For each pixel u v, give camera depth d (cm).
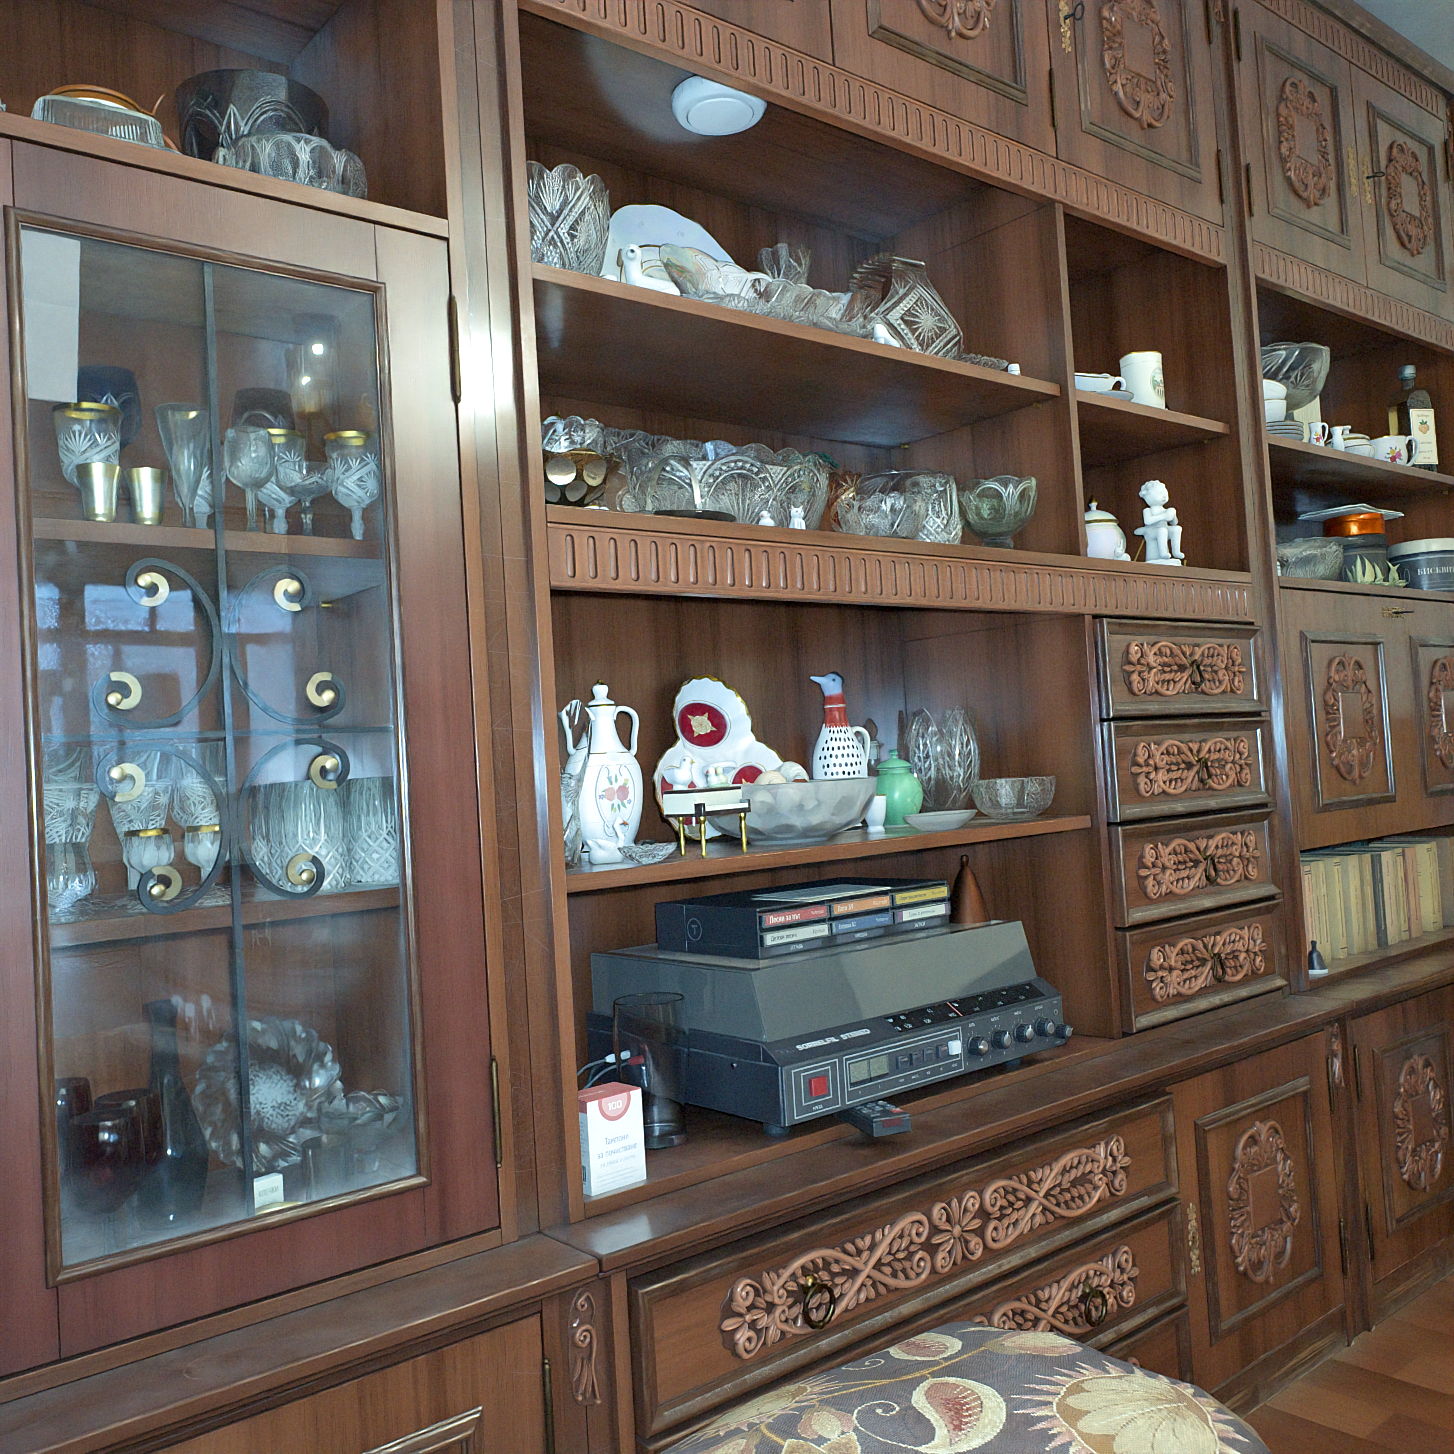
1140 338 231.8
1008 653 197.7
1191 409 224.6
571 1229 124.9
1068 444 188.7
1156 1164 176.7
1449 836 275.3
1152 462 230.6
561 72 158.7
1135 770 190.4
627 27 140.9
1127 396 202.9
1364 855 248.3
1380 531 274.2
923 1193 146.7
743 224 198.2
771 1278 132.3
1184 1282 177.3
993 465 199.1
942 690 207.8
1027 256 193.5
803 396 181.3
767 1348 131.9
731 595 144.9
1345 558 274.4
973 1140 149.8
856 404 186.9
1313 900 235.0
